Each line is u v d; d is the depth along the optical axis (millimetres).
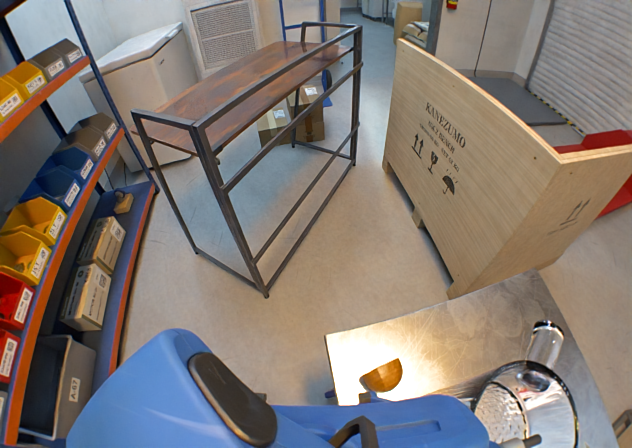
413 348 347
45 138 1071
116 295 1067
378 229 1328
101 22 1553
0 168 766
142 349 61
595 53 1414
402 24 3161
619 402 542
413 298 1071
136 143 1634
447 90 818
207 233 1402
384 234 1304
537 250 810
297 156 1772
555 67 1933
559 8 1609
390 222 1349
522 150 552
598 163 469
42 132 1047
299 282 1176
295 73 919
